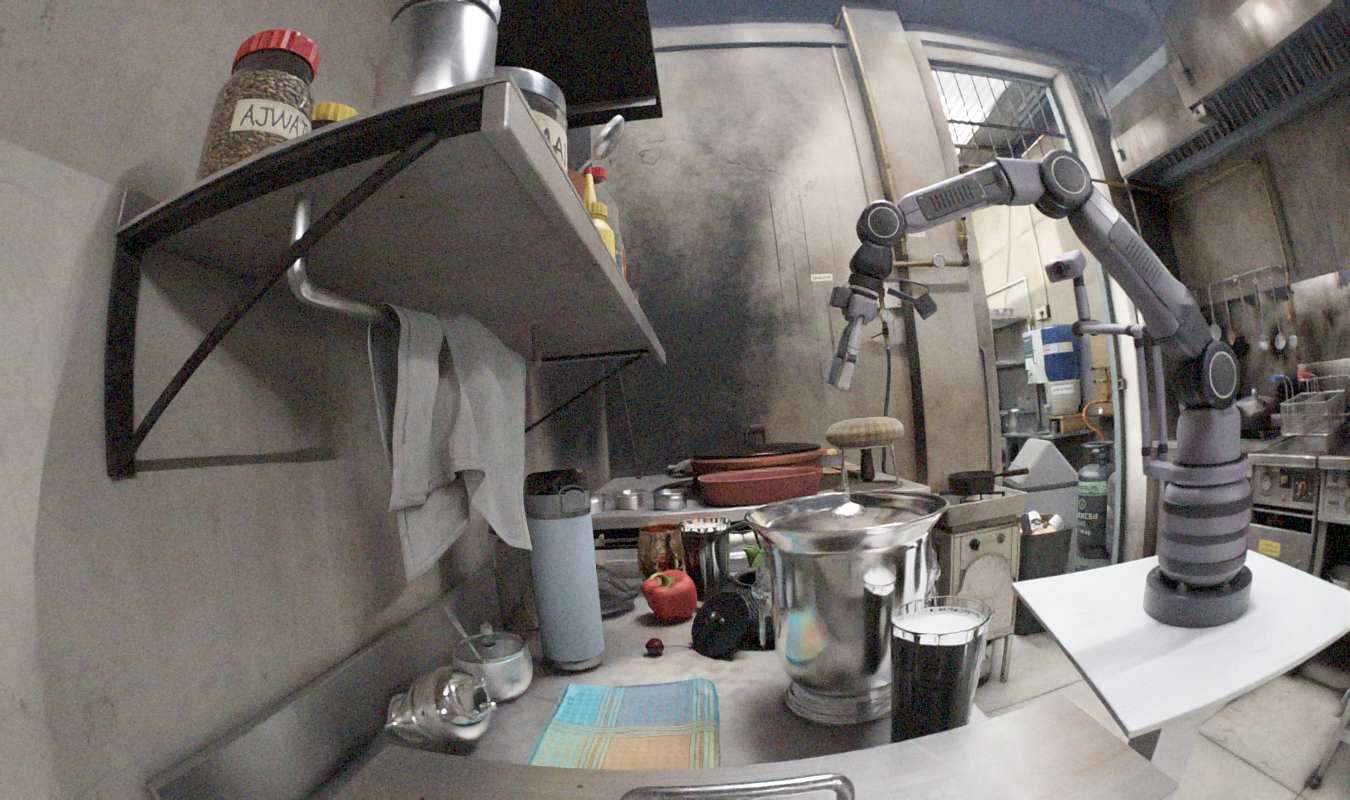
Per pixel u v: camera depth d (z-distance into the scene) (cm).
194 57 24.9
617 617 82.8
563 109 36.4
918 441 204.1
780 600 47.9
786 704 49.5
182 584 26.0
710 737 42.7
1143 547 196.1
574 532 63.0
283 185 22.5
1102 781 16.8
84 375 19.2
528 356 104.9
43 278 15.1
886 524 45.4
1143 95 163.8
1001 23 200.6
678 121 219.6
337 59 45.8
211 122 23.2
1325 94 54.0
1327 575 71.1
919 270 198.7
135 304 23.4
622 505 130.4
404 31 21.7
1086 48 199.6
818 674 44.5
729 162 217.4
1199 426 48.7
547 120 33.8
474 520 83.2
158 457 25.7
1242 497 41.5
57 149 14.1
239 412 35.2
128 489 22.5
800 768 27.5
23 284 13.4
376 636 50.7
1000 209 397.7
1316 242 92.1
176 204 20.9
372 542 53.7
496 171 27.6
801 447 150.1
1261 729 58.9
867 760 26.9
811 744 41.7
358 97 51.5
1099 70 213.9
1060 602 68.0
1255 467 109.8
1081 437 316.3
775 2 210.2
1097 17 169.7
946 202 60.3
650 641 67.2
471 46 22.9
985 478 170.3
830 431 129.8
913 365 204.5
